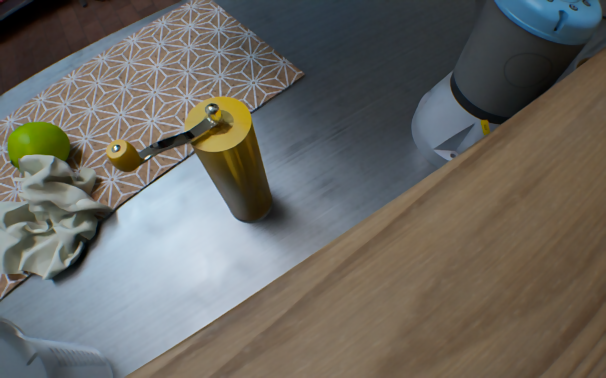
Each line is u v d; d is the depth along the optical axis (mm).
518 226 169
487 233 168
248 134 236
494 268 160
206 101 247
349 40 480
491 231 168
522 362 141
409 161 392
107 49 487
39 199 316
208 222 366
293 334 151
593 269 157
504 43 246
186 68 462
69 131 423
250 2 525
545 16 209
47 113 438
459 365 142
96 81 459
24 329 319
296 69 454
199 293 334
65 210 343
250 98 435
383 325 151
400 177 383
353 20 499
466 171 183
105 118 429
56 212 338
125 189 383
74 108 440
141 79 456
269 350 148
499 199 176
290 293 158
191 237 360
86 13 1941
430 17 500
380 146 402
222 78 451
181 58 471
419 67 455
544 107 202
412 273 161
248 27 498
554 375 137
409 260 163
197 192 382
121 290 337
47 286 339
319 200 374
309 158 397
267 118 424
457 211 173
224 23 500
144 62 471
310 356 146
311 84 446
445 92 343
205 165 255
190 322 322
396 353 146
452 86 331
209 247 354
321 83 446
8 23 1979
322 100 434
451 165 186
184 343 150
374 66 457
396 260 164
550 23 211
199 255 351
